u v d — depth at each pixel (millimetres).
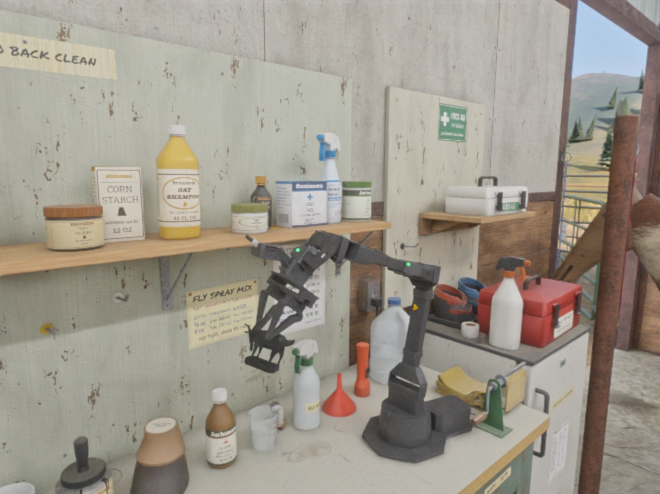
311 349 1193
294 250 881
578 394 1700
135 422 1082
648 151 3777
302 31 1294
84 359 989
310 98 1317
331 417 1255
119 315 1028
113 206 906
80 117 928
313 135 1341
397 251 1668
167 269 1087
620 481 2341
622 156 1640
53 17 894
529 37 2178
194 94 1083
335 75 1395
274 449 1109
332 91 1369
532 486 1498
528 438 1186
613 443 2670
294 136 1295
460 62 1826
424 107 1674
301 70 1284
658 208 1980
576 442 1751
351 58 1431
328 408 1272
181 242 912
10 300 885
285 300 822
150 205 1045
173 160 914
